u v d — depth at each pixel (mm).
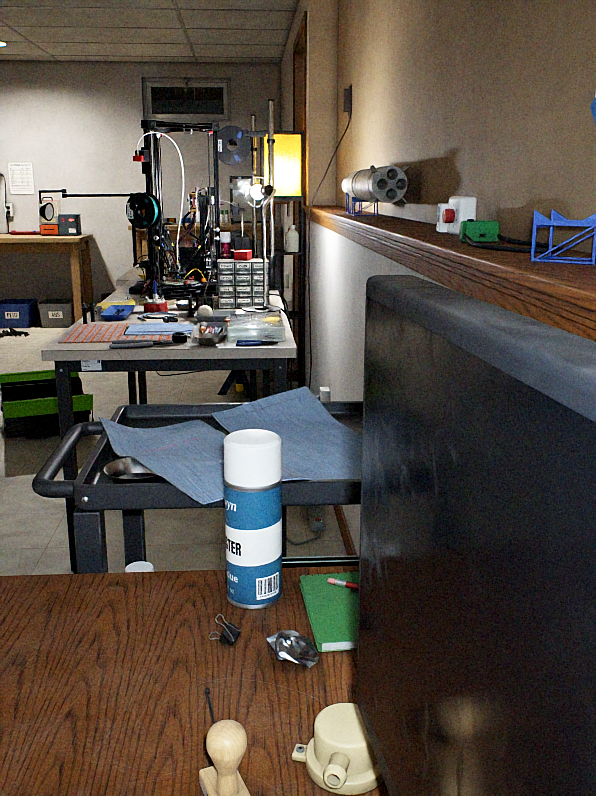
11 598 926
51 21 5251
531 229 1330
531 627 274
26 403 3693
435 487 374
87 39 5885
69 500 2452
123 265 7361
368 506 512
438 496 370
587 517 233
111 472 1086
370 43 2974
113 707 732
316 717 656
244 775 647
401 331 421
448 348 349
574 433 239
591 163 1097
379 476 480
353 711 662
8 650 822
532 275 842
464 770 348
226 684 766
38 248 6725
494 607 307
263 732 699
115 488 1005
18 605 911
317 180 4150
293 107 5112
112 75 6932
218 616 888
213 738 588
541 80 1276
